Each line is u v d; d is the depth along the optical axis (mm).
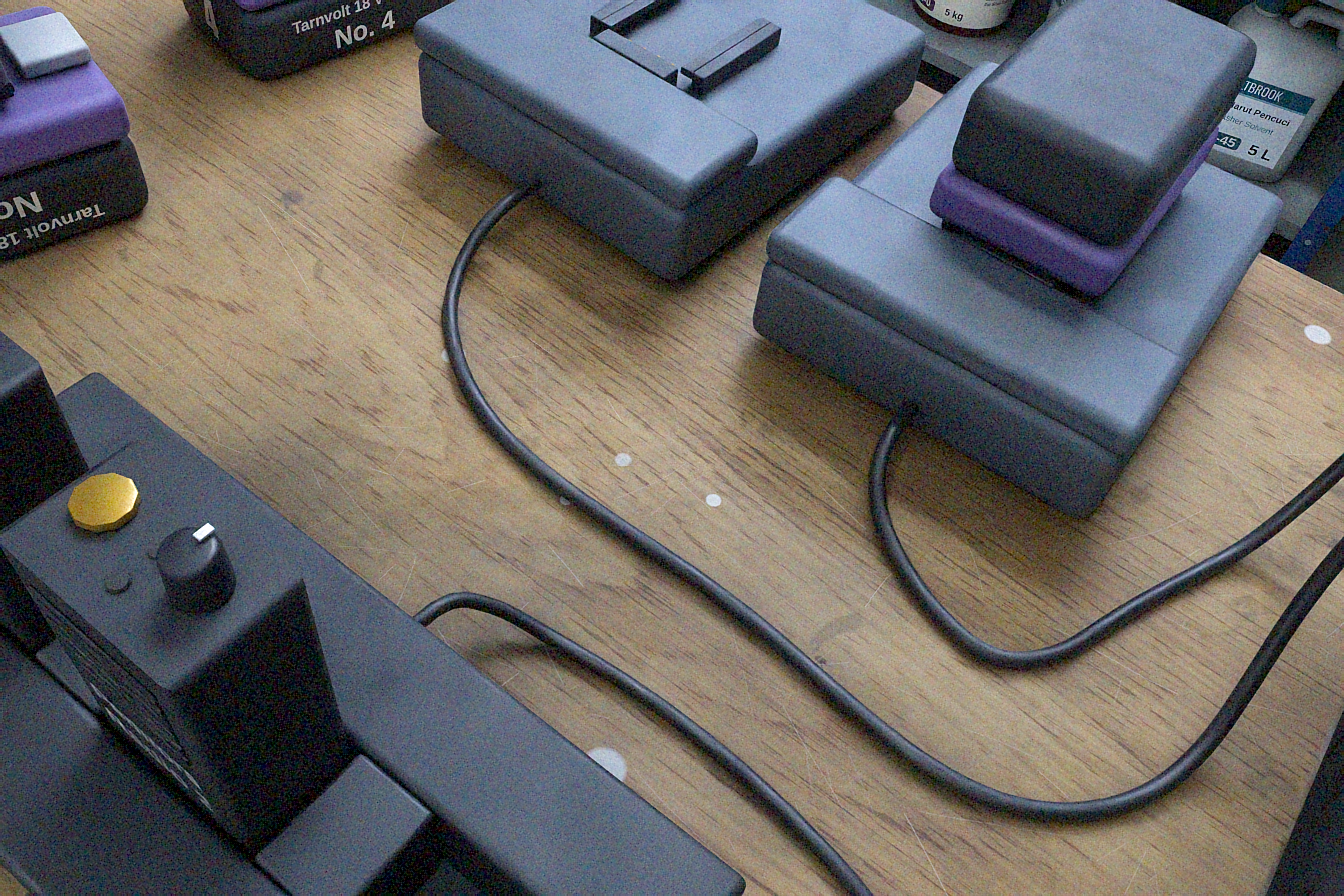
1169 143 401
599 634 392
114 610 231
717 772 366
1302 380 501
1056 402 401
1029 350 409
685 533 420
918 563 422
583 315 481
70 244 477
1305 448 477
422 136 541
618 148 457
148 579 236
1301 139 1867
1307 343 515
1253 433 479
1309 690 406
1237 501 456
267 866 285
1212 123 434
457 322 466
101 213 475
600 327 478
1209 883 360
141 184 480
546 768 307
